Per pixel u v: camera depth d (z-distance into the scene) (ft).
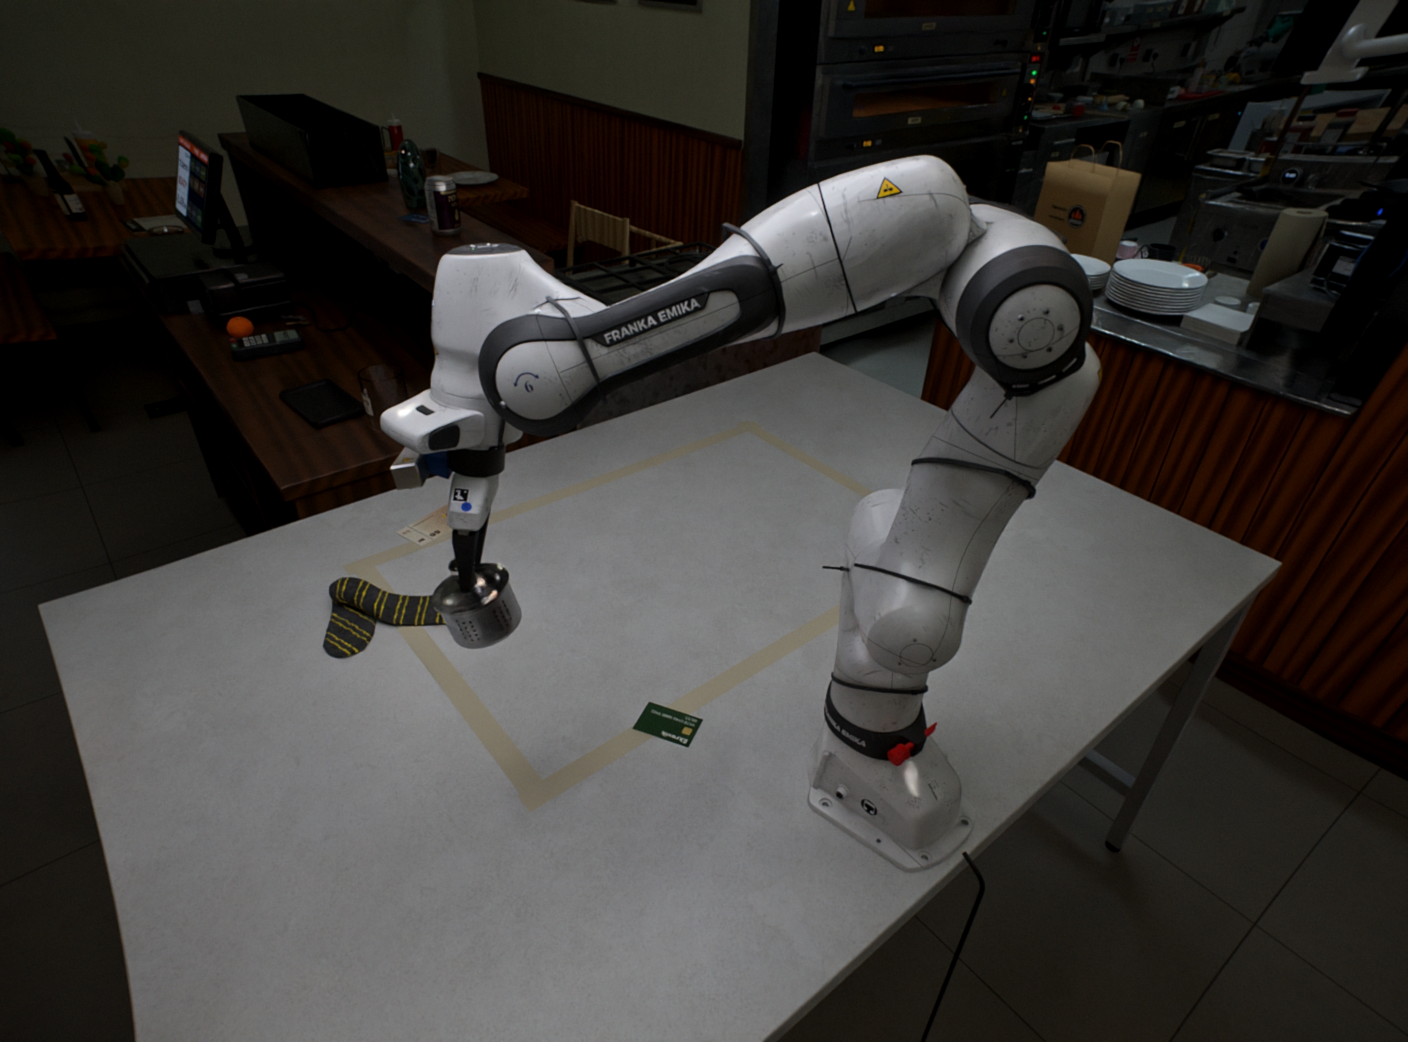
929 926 6.077
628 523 5.153
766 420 6.349
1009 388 2.316
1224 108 21.830
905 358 14.628
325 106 7.883
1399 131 14.236
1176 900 6.298
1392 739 7.289
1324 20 6.631
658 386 7.554
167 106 13.226
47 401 12.304
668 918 3.066
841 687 3.230
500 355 2.170
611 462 5.760
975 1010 5.594
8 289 11.689
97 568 9.174
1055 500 5.514
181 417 12.064
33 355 13.544
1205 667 5.464
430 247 5.781
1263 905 6.306
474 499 2.642
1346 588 7.117
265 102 8.151
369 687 3.964
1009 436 2.474
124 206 11.964
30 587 8.888
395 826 3.349
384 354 6.918
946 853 3.287
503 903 3.094
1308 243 8.385
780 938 3.016
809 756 3.659
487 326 2.431
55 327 13.605
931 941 5.984
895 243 2.163
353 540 4.921
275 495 7.110
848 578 3.118
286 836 3.294
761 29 10.179
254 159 7.901
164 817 3.349
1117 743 7.554
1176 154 21.417
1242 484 7.474
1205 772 7.306
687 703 3.932
